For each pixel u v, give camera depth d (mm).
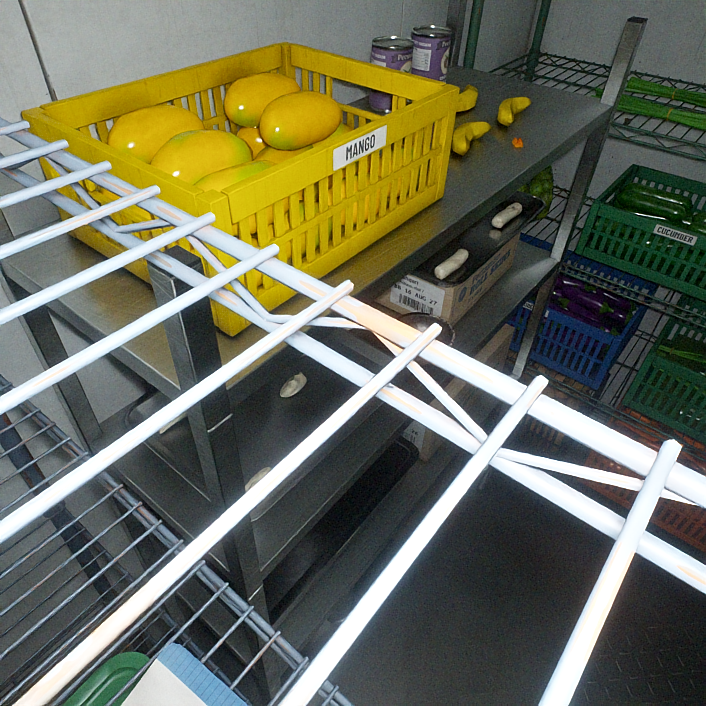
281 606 999
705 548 1667
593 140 1134
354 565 1164
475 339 1104
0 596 969
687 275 1339
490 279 1203
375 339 1096
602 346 1599
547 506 1964
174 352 448
